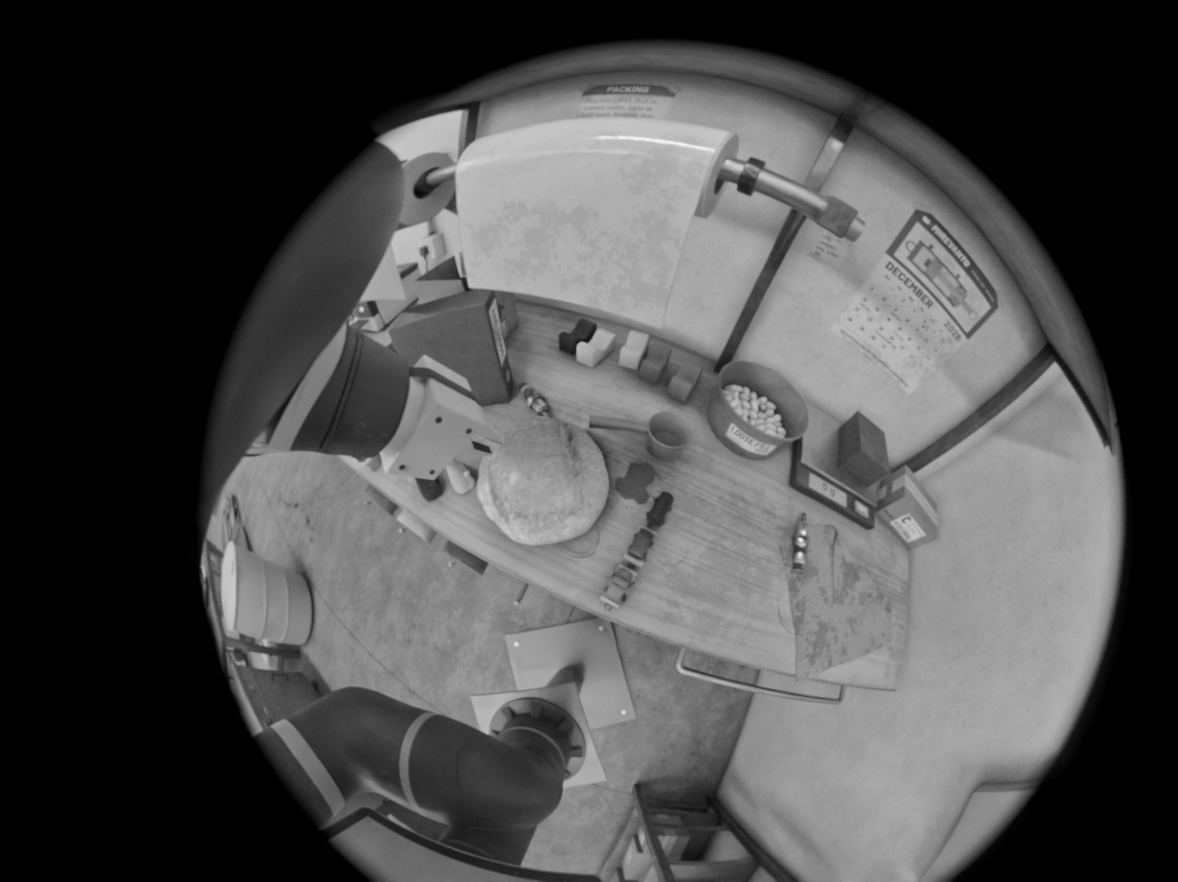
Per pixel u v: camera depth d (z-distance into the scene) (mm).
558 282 204
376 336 486
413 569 1078
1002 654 251
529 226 150
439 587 1090
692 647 442
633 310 218
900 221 204
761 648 462
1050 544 187
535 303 686
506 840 120
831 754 607
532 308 674
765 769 829
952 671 382
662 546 495
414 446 164
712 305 582
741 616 477
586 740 453
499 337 413
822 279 418
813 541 569
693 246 457
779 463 627
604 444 545
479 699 432
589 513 427
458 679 960
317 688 558
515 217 140
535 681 1047
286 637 443
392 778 95
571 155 88
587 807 847
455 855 66
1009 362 248
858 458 557
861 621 523
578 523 417
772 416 663
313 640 673
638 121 64
